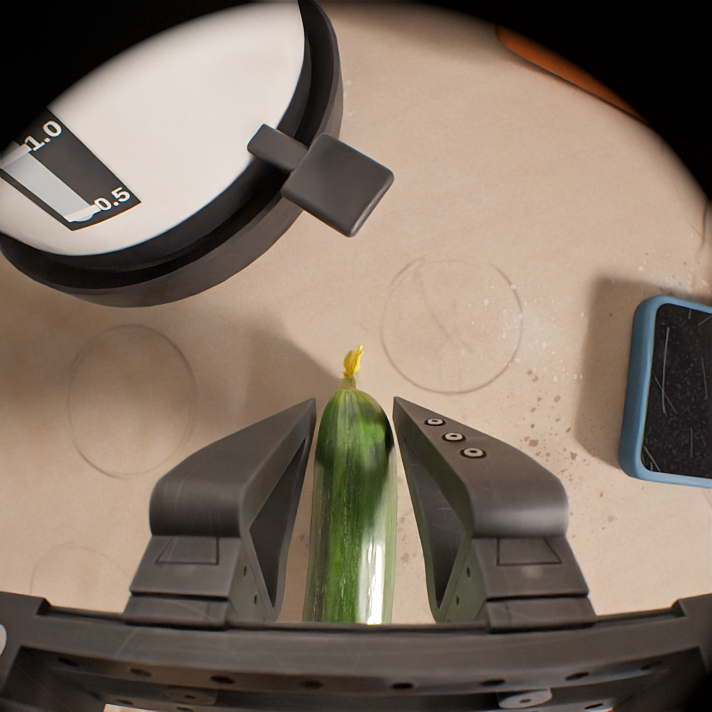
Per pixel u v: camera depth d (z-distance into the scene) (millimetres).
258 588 87
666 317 132
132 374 166
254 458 88
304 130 138
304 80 127
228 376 162
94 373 168
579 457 150
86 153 87
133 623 64
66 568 175
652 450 135
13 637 60
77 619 66
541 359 150
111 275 148
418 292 153
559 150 145
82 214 107
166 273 140
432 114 149
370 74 150
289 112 125
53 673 66
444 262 152
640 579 150
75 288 144
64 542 174
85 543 173
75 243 122
